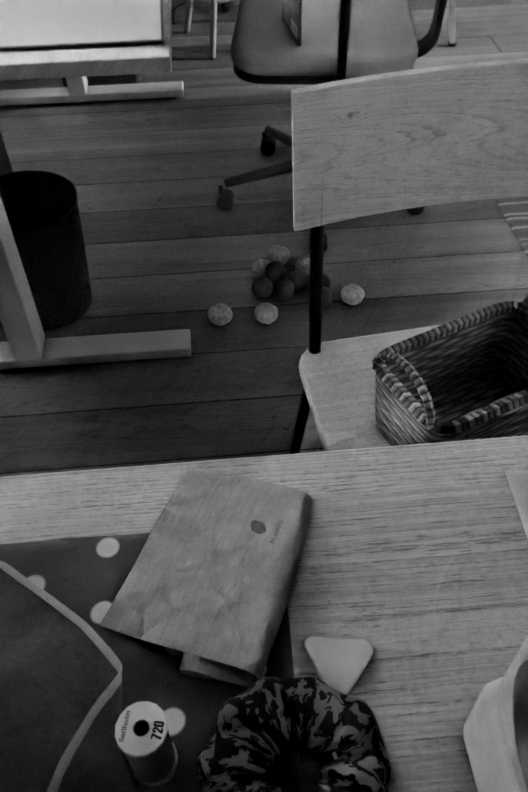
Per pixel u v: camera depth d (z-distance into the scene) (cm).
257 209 215.6
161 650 47.4
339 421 99.3
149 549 52.0
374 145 90.7
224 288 190.9
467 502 54.9
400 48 170.8
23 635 47.1
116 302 187.6
